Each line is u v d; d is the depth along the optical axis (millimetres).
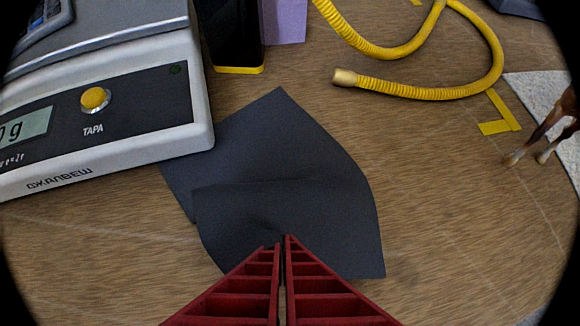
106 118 205
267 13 277
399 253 198
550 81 294
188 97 215
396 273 191
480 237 202
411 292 184
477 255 195
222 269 115
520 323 893
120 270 190
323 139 247
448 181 227
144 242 201
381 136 250
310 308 79
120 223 208
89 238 202
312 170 228
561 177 228
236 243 131
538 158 235
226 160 236
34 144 194
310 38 322
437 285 185
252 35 246
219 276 190
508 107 271
